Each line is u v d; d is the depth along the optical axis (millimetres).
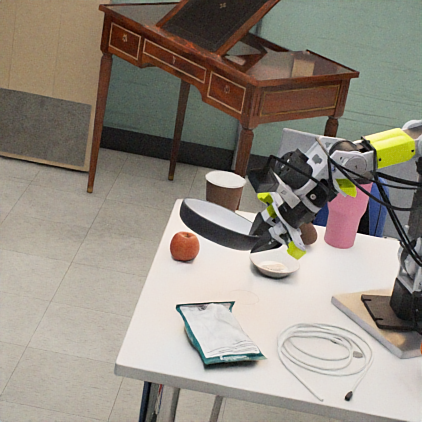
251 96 3855
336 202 2640
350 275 2559
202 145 5099
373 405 2073
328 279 2522
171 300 2315
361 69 4905
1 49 4678
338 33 4859
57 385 3341
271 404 2061
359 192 2620
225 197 2638
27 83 4718
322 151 2171
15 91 4735
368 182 2620
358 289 2500
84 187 4707
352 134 5013
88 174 4841
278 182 2105
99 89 4491
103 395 3332
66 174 4802
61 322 3676
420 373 2207
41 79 4706
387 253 2702
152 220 4516
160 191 4798
